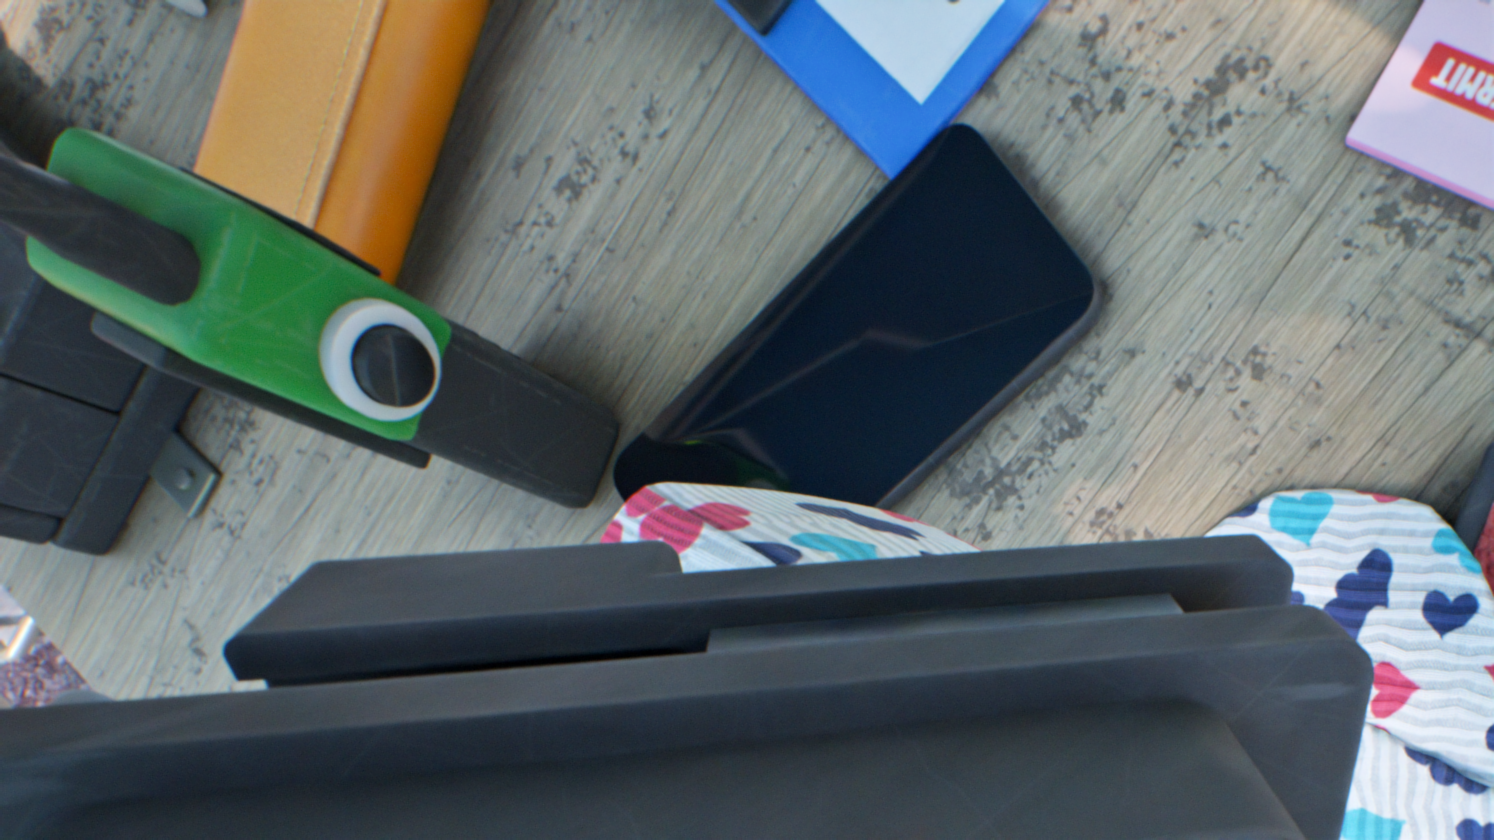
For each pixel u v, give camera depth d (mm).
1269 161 263
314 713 65
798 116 299
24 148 380
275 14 305
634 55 314
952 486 289
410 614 78
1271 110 262
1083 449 278
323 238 229
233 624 366
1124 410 275
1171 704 75
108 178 212
